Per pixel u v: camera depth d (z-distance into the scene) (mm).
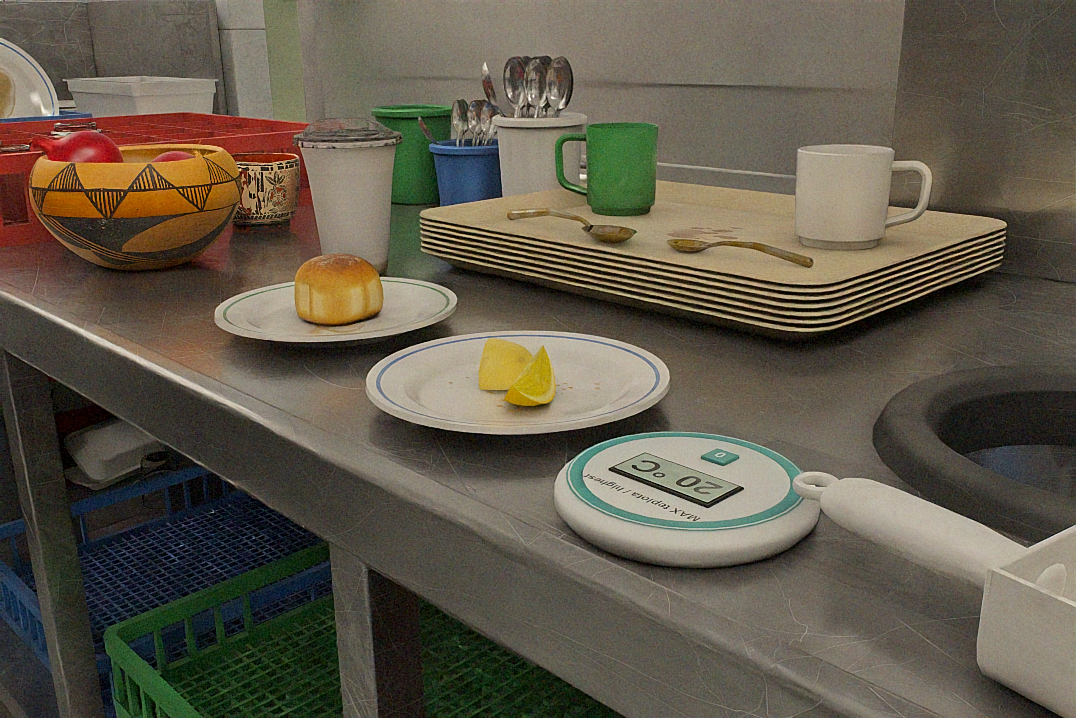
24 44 2210
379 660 632
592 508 455
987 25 916
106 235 951
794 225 915
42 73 1823
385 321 798
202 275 994
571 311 846
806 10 1290
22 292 876
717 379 675
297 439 551
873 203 869
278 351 749
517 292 911
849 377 675
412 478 496
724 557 430
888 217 893
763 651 354
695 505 455
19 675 1435
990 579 337
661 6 1448
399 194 1393
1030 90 902
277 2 2005
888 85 1235
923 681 360
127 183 933
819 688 335
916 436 536
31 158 1143
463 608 469
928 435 537
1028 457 645
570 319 822
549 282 895
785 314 717
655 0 1453
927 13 952
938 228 947
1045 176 909
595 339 704
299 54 2059
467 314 841
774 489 469
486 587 452
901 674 364
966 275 863
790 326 720
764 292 723
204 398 623
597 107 1587
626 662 395
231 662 1224
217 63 1936
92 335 747
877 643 382
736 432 585
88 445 2000
